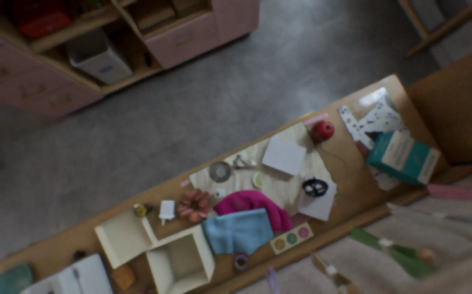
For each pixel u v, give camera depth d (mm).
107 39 1256
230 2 1211
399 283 322
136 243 595
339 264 437
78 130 1569
